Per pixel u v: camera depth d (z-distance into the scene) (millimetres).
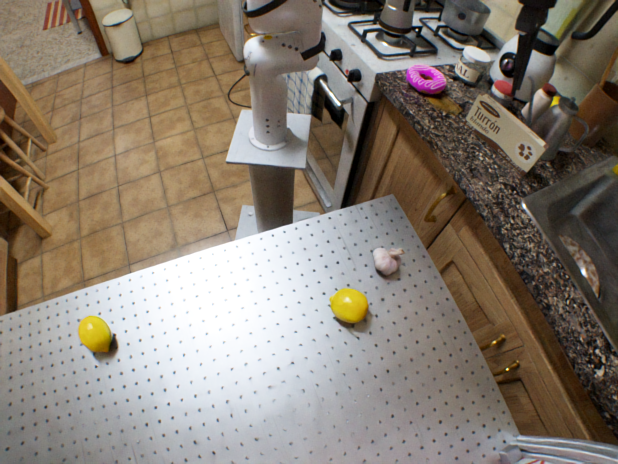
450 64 846
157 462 454
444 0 1074
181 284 614
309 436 500
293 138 939
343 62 922
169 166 1728
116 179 1669
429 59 859
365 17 963
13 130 1845
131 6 2068
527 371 647
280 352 566
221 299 606
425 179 823
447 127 703
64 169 1688
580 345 471
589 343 473
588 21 695
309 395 533
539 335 599
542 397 612
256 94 763
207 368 543
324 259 660
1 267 1172
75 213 1549
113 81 2105
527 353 638
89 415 476
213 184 1684
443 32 959
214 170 1729
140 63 2219
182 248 1498
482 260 711
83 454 442
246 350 564
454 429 511
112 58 2268
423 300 629
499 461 481
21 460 427
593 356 461
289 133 935
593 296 516
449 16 880
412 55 846
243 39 2053
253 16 585
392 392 542
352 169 1167
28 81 2132
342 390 540
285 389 536
